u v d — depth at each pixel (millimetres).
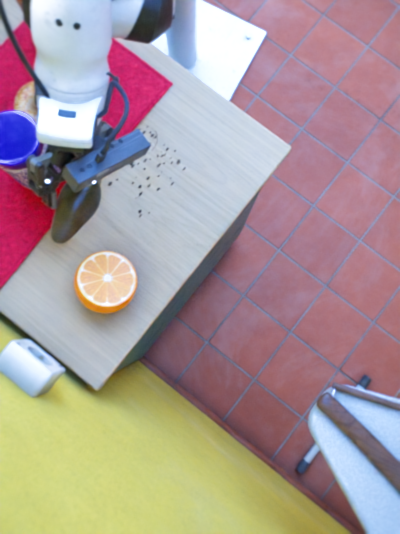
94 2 516
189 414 1380
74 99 595
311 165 1774
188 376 1681
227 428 1581
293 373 1680
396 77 1815
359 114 1798
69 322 851
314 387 1674
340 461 801
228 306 1710
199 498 766
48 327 850
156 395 1283
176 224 872
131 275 805
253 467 1348
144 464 726
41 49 554
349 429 794
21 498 420
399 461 790
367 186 1763
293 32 1840
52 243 869
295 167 1773
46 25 527
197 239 869
